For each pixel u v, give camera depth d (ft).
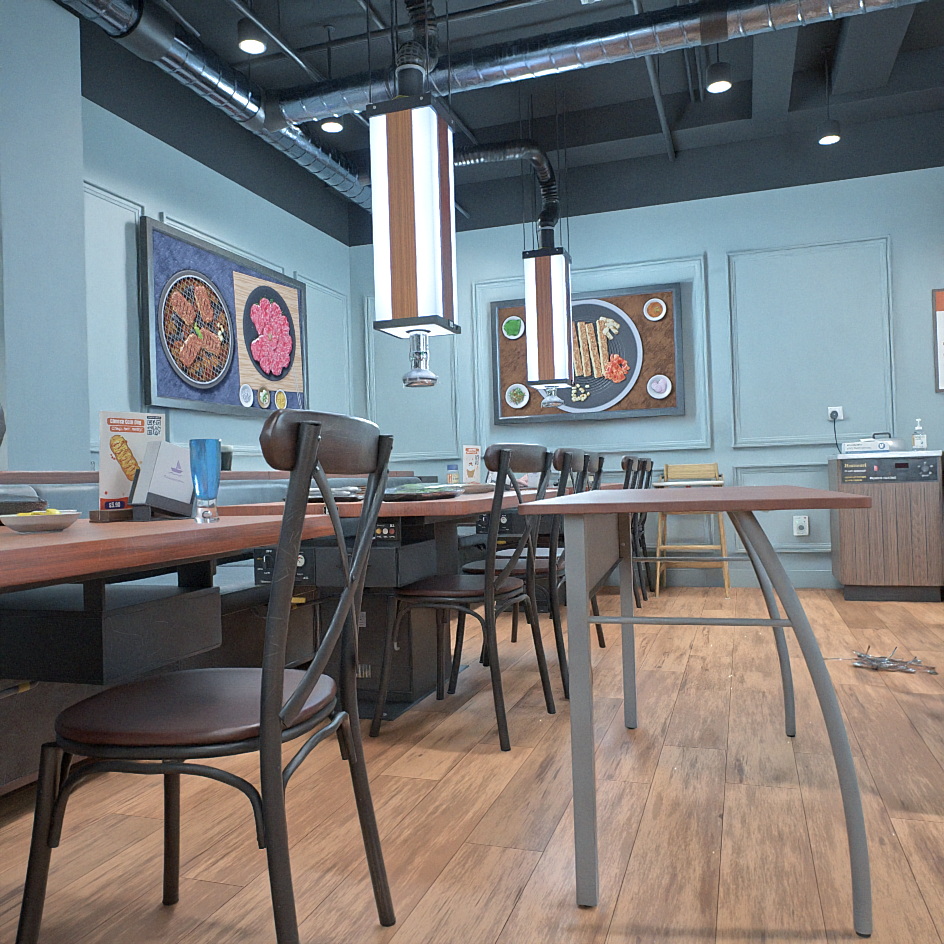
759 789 6.636
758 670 10.575
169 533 3.699
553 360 16.409
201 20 14.167
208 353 15.163
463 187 20.300
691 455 18.516
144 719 3.937
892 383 17.117
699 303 18.422
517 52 11.988
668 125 17.474
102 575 3.977
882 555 15.537
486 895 5.086
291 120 13.456
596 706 9.164
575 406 19.146
